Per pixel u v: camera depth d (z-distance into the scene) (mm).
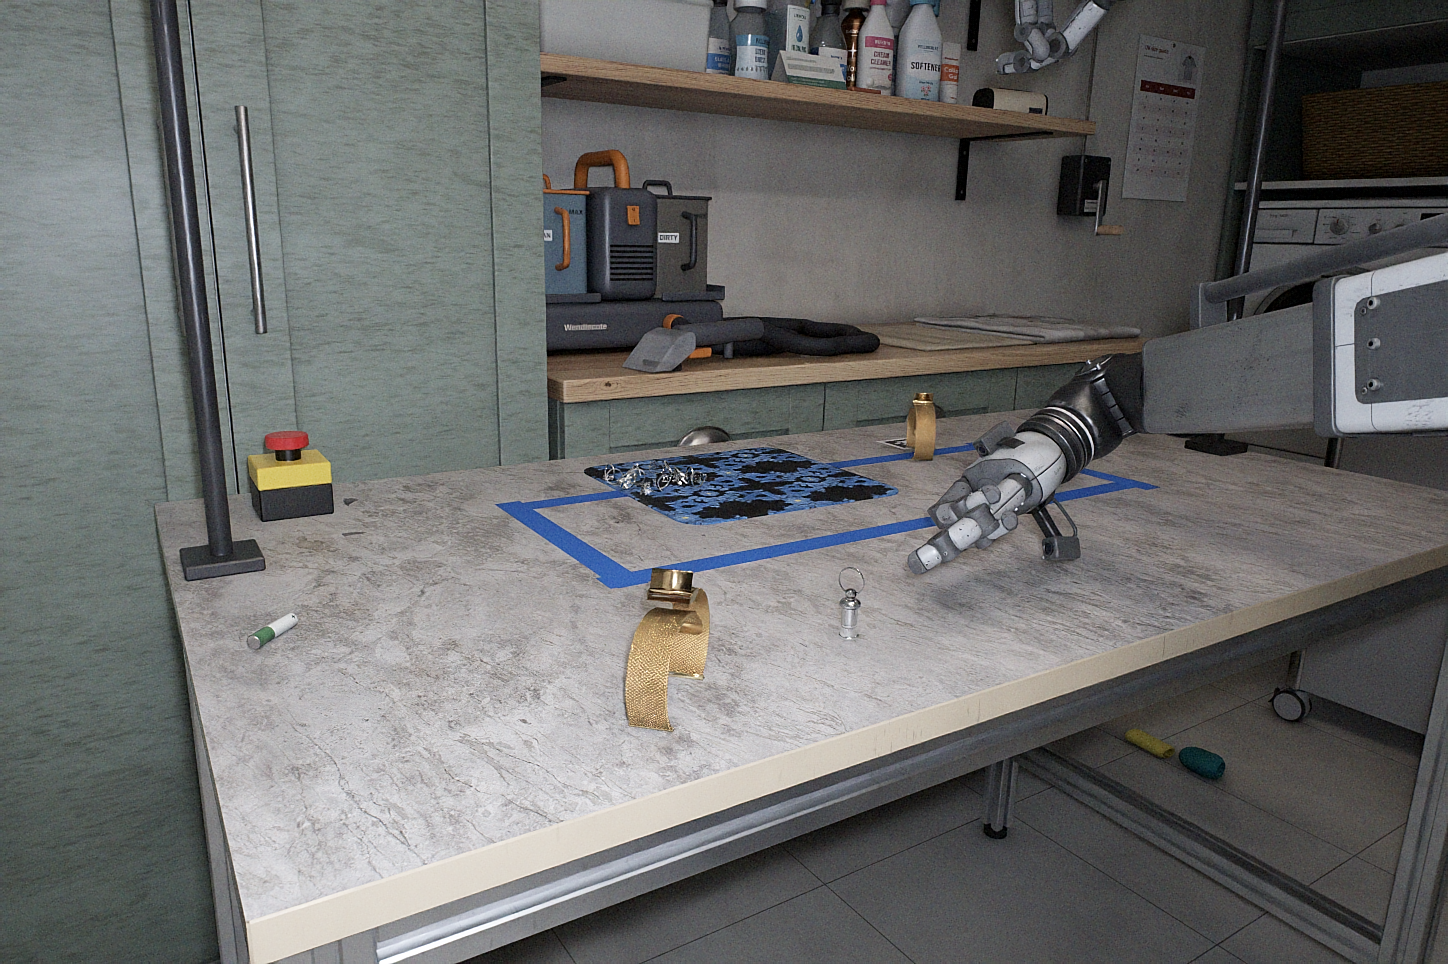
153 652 1151
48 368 1036
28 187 994
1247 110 2911
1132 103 2655
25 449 1040
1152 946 1577
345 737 563
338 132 1139
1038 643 717
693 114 1948
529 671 652
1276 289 2890
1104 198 2532
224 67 1057
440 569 842
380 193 1179
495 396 1312
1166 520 1041
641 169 1912
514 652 681
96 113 1012
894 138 2237
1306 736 2264
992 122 2011
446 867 458
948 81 2114
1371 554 942
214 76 1054
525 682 636
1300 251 2863
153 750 1174
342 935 438
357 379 1210
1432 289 471
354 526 956
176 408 1102
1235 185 2954
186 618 726
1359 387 516
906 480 1186
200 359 787
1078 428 780
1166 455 1360
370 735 566
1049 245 2598
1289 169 3098
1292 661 2298
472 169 1232
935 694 633
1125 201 2729
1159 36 2658
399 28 1151
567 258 1554
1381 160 2728
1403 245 533
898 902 1668
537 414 1342
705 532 963
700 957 1531
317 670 646
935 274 2397
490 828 481
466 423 1298
